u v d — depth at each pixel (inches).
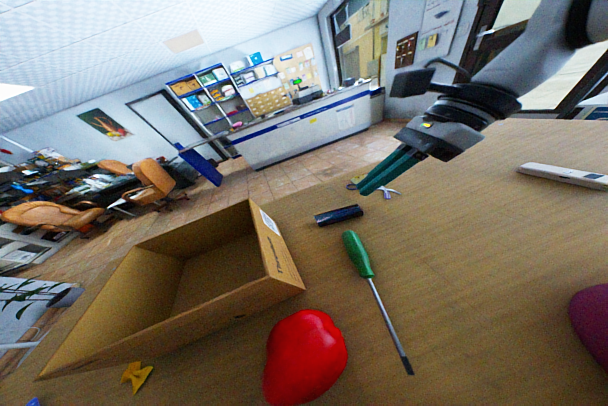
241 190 92.51
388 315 7.36
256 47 117.08
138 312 9.27
